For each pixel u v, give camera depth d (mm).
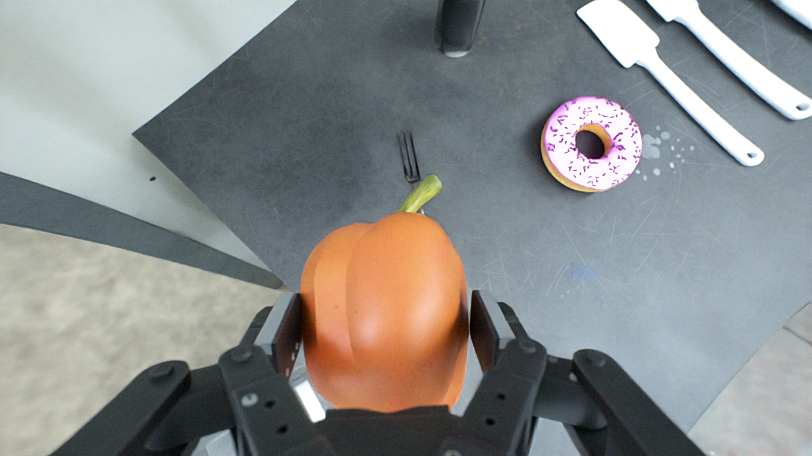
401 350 143
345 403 150
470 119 481
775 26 514
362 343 146
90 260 1313
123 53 397
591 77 498
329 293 155
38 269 1304
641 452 95
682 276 456
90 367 1257
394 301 146
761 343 447
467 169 469
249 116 470
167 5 395
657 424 100
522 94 490
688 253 462
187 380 115
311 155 464
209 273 1320
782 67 506
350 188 459
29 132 399
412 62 492
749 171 482
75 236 512
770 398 1327
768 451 1300
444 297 151
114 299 1294
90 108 412
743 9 518
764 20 515
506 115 484
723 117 494
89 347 1267
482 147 475
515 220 460
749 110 496
